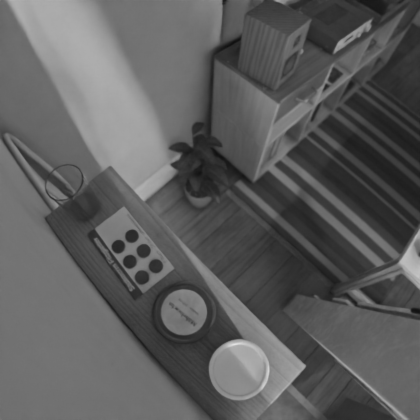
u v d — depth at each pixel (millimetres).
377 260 1839
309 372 1589
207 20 1196
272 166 2073
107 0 822
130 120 1332
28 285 232
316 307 1058
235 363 404
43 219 527
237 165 1918
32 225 408
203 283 506
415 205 1997
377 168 2101
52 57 832
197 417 365
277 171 2059
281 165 2078
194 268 515
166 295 459
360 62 1851
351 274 1802
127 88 1172
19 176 625
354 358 486
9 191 423
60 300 279
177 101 1486
